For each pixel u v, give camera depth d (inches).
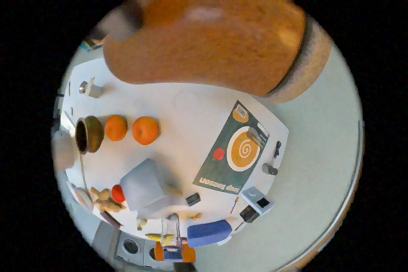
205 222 11.59
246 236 15.19
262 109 11.23
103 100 4.71
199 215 10.69
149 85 6.57
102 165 5.49
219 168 10.17
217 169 10.10
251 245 11.80
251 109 10.54
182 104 7.96
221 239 10.25
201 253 27.02
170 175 8.62
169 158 8.35
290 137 15.23
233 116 9.67
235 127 9.98
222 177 10.53
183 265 25.85
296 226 5.95
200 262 22.24
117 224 5.51
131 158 7.00
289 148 15.02
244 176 11.84
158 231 9.12
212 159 9.68
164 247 4.05
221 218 12.59
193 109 8.36
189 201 9.05
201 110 8.62
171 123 7.93
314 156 8.71
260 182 13.97
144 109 6.86
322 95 6.52
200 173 9.47
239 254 12.12
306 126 11.38
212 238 9.20
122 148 6.52
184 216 10.06
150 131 5.89
